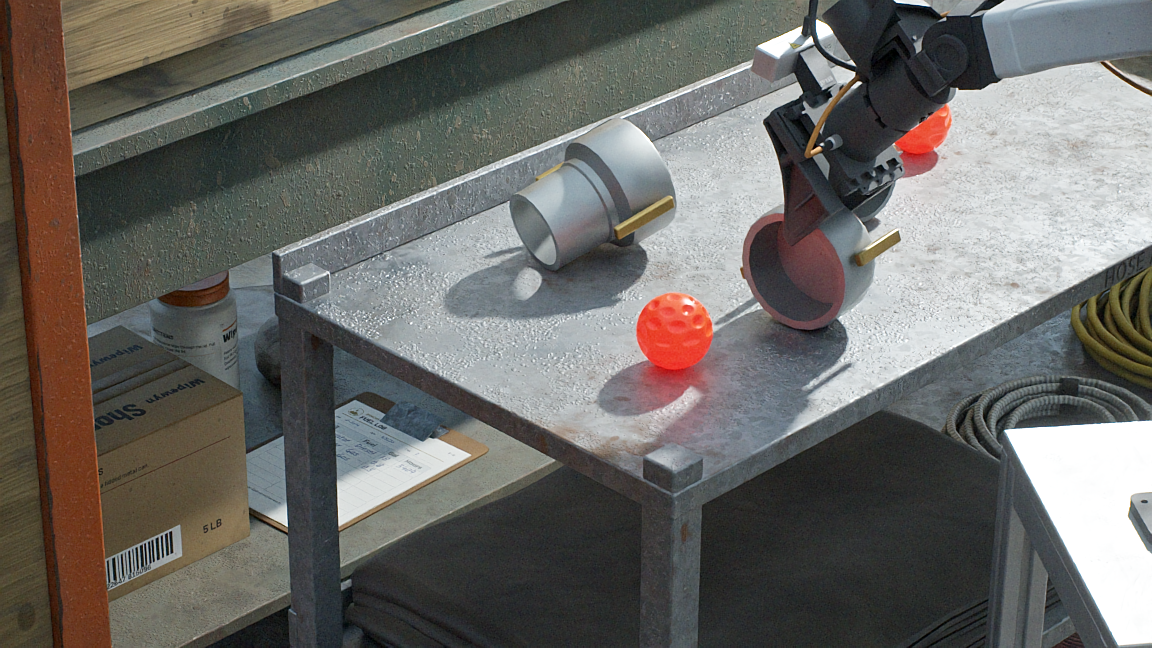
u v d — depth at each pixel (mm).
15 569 2361
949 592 2776
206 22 3059
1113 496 2445
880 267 2711
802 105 2497
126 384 3522
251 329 4532
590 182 2668
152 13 3002
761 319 2618
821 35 2534
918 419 3235
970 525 2855
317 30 3270
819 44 2497
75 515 2372
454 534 2822
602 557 2793
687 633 2429
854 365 2543
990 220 2801
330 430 2721
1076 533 2393
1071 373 3331
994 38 2356
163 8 3011
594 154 2672
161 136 3053
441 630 2741
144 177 3102
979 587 2797
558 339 2582
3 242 2241
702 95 2990
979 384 3307
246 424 3844
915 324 2611
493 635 2681
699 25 3676
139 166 3092
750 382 2514
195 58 3196
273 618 3820
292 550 2781
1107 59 2315
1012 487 2526
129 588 3482
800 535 2840
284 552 3567
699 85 2985
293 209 3275
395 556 2786
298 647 2829
